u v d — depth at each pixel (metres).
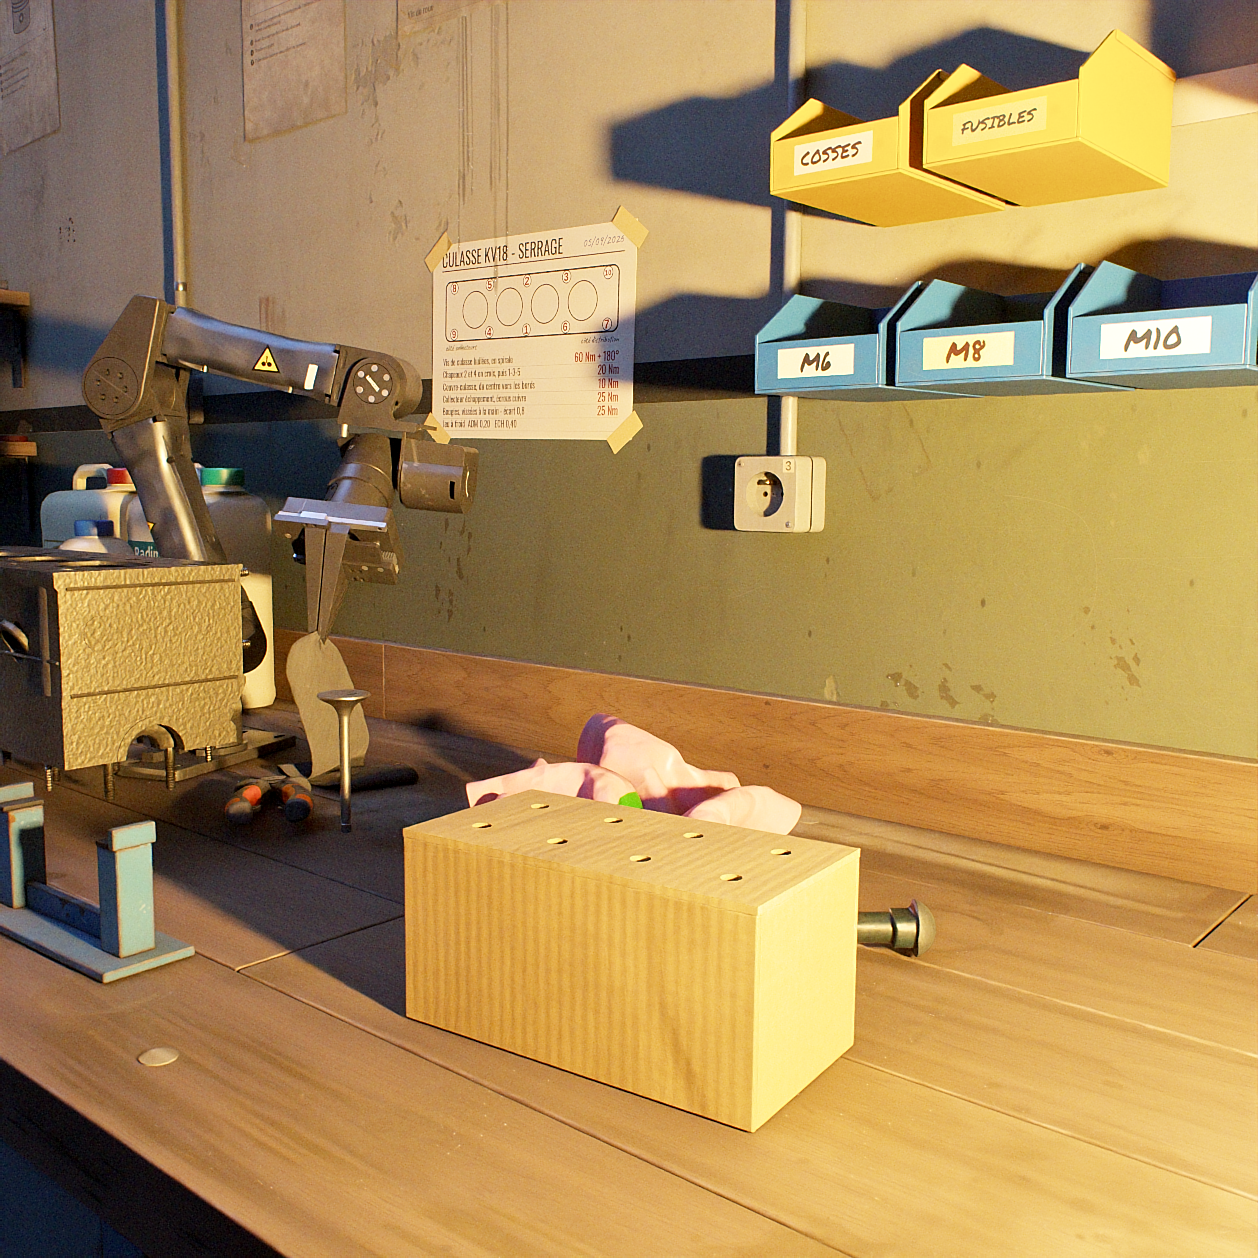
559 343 1.267
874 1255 0.447
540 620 1.319
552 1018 0.585
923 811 1.016
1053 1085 0.576
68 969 0.702
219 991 0.674
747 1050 0.525
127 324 1.155
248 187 1.599
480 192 1.325
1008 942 0.758
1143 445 0.903
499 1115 0.544
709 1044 0.536
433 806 1.068
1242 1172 0.503
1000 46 0.948
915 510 1.025
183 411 1.226
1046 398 0.946
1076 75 0.913
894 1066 0.593
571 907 0.572
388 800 1.087
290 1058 0.596
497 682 1.335
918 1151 0.517
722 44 1.111
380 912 0.801
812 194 0.887
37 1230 0.656
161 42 1.703
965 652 1.007
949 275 0.990
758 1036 0.526
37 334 2.011
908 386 0.836
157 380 1.189
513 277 1.302
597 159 1.216
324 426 1.535
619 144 1.197
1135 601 0.916
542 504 1.303
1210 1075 0.587
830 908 0.578
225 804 0.981
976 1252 0.449
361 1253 0.445
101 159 1.833
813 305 0.956
